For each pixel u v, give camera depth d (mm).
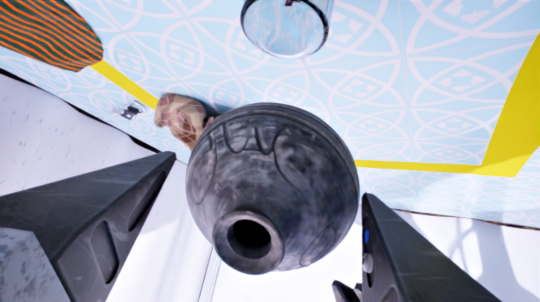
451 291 72
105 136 532
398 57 221
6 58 372
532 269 556
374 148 380
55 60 320
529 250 565
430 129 308
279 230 102
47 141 453
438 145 336
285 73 269
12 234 57
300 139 105
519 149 309
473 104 255
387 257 81
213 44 253
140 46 281
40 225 70
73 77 378
